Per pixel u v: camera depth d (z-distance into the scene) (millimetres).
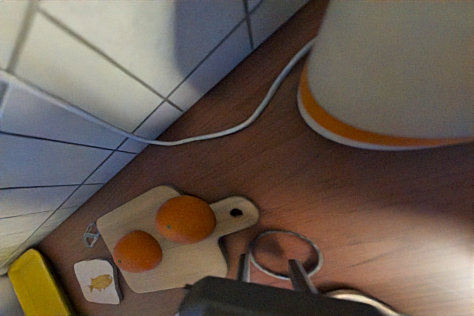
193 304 94
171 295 237
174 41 115
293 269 133
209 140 189
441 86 50
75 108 113
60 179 204
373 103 73
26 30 80
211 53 140
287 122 153
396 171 125
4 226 246
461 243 114
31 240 364
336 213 143
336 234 145
